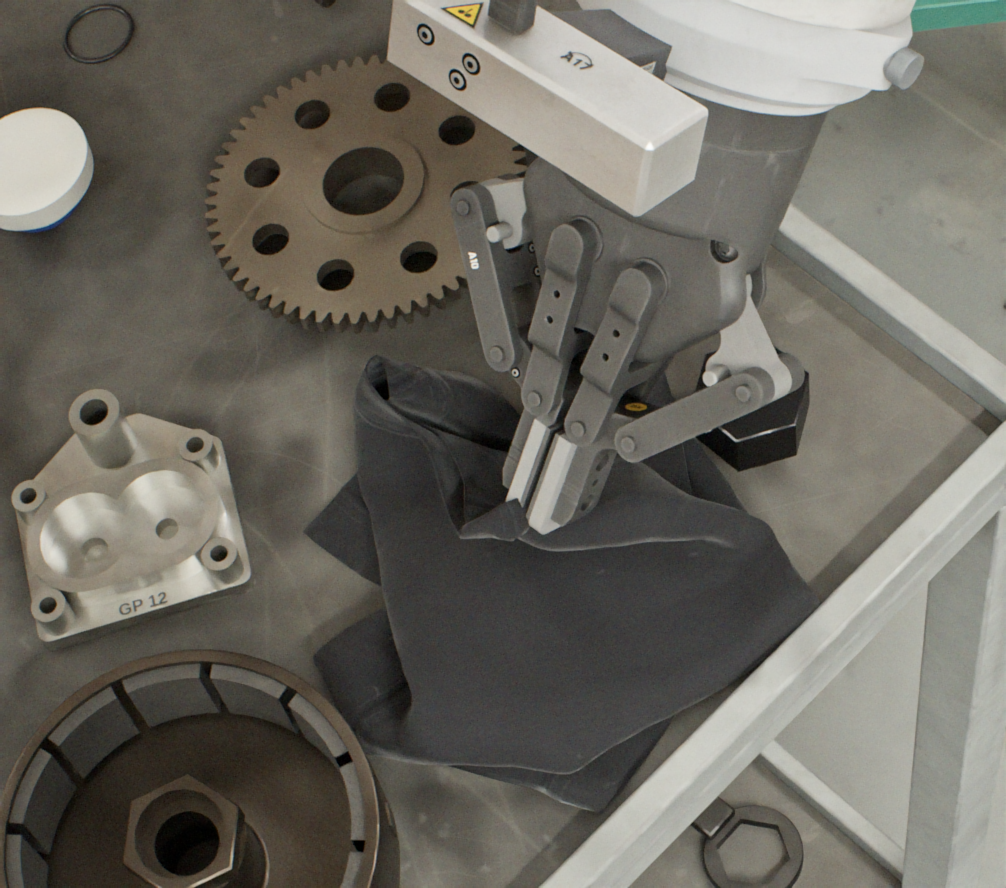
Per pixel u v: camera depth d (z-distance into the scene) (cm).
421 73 63.8
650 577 82.5
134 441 84.4
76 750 78.0
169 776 80.0
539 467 77.8
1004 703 108.0
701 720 81.5
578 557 82.0
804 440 85.5
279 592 83.3
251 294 86.4
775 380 72.7
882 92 195.3
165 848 77.7
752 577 82.4
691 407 73.6
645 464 84.5
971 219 190.5
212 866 74.9
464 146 88.5
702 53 65.3
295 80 89.8
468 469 82.2
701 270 71.8
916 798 118.8
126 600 82.3
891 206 191.0
